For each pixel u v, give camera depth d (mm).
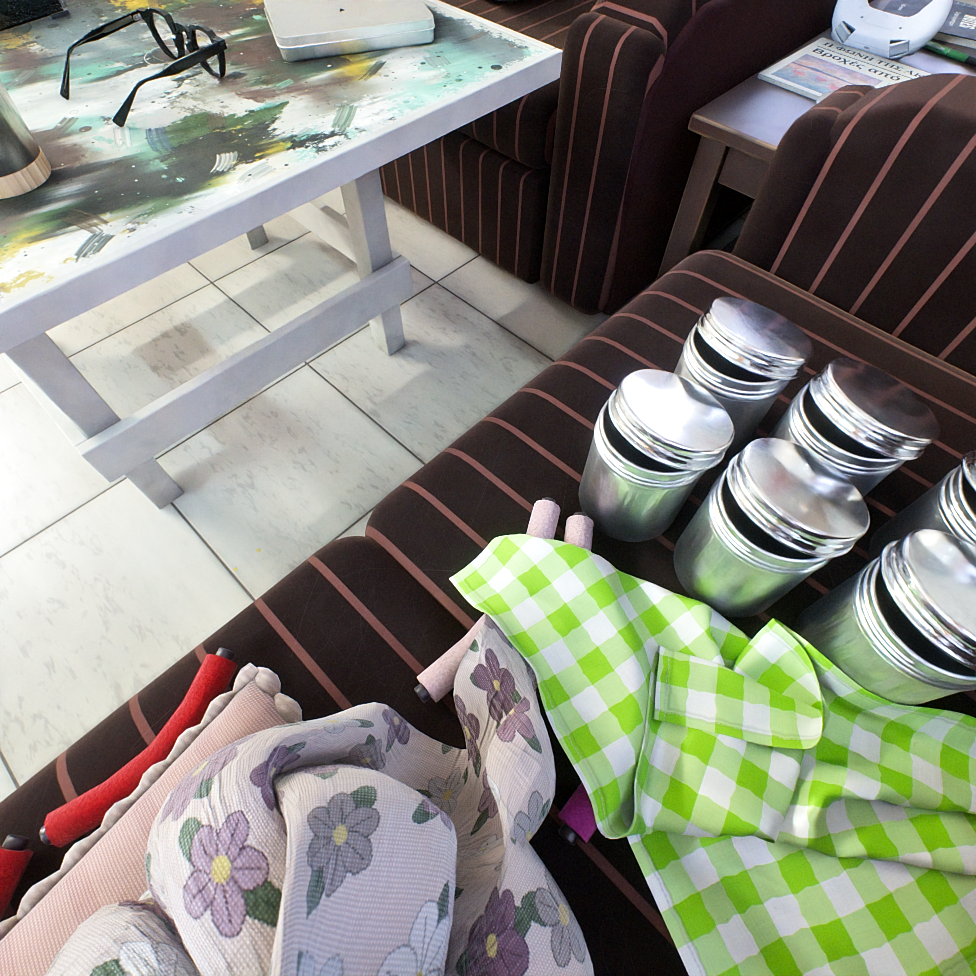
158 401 776
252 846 201
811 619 386
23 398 1030
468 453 503
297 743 254
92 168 536
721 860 345
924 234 558
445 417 1016
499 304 1180
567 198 935
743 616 414
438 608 437
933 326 602
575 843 329
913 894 331
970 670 340
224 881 192
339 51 667
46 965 241
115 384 1050
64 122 582
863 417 364
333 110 601
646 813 351
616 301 1088
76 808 329
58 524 892
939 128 508
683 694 379
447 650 409
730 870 343
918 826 343
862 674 343
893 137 531
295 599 429
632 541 448
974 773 358
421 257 1261
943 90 530
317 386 1053
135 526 891
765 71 868
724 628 402
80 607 819
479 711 345
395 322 1047
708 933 321
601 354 565
